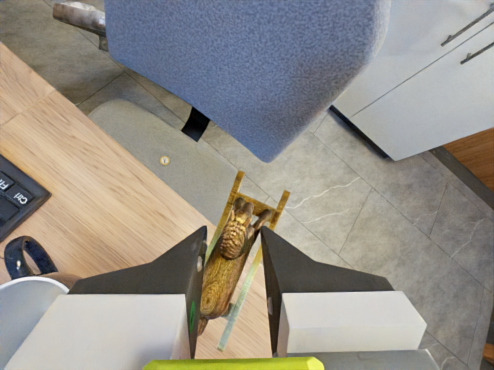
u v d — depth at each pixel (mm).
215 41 393
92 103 1106
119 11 420
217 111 519
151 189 368
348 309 72
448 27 861
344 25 283
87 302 72
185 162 665
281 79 382
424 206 1512
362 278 86
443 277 1400
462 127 1067
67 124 359
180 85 514
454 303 1370
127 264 331
